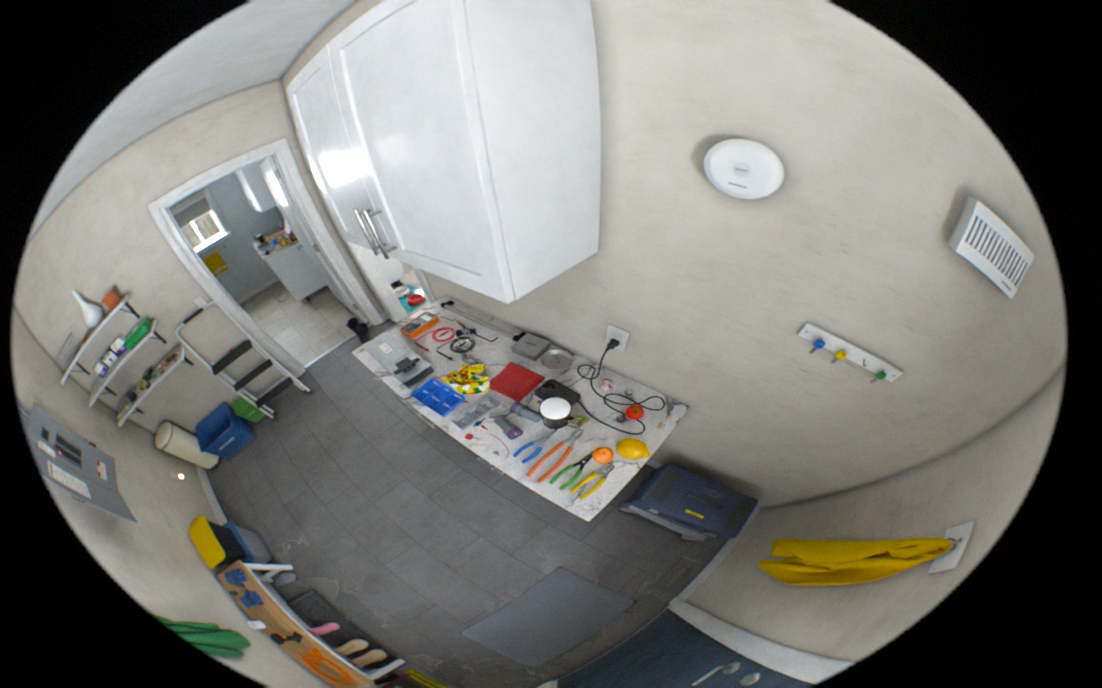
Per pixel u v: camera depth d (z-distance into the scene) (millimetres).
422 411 1021
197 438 1423
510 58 230
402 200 539
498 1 119
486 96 267
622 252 683
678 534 1254
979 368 188
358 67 258
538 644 747
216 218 2447
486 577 1132
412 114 325
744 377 720
